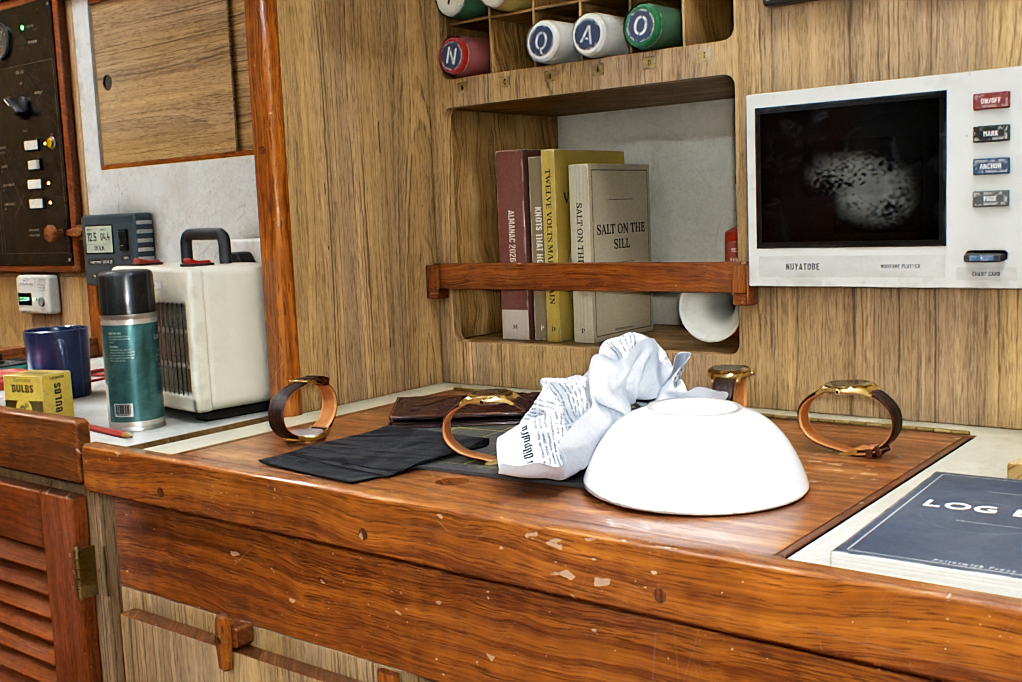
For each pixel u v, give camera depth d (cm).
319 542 84.2
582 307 132.5
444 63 134.7
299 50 122.3
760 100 109.1
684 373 120.9
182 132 167.9
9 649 120.8
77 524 108.1
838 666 62.1
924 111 99.4
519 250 137.4
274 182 119.6
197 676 97.7
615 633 71.3
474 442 100.1
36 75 186.5
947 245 99.7
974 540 64.0
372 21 130.9
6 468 118.2
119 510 105.6
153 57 170.2
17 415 112.0
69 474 107.0
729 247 130.8
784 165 108.1
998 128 95.5
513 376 135.7
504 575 72.6
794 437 101.1
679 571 64.3
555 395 90.9
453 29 138.5
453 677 80.8
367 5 130.2
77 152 185.0
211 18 160.7
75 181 184.8
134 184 176.1
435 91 138.0
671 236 147.7
